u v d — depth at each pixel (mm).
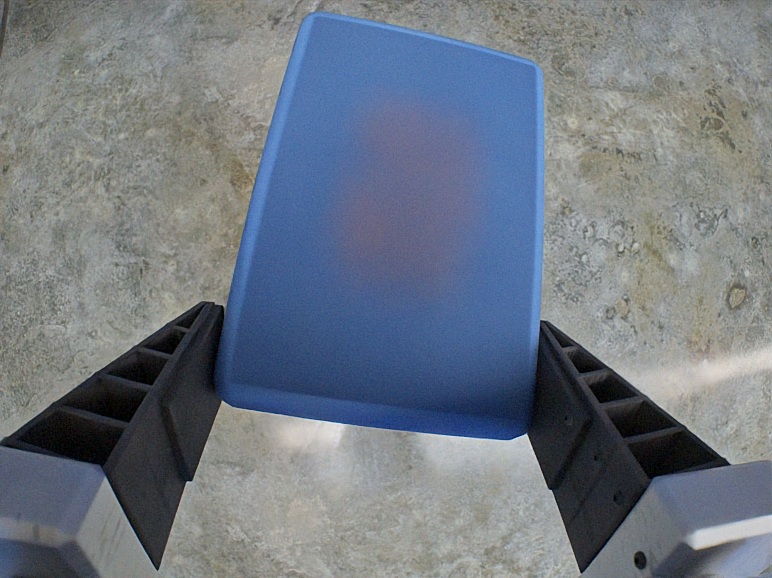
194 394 75
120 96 442
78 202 431
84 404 62
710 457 60
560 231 433
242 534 403
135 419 57
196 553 400
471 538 405
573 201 435
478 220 93
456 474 411
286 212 87
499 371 87
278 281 84
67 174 434
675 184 439
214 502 406
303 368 81
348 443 413
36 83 444
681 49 455
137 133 438
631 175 439
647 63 452
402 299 87
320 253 86
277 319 82
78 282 423
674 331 425
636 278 429
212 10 452
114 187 433
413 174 93
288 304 83
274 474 409
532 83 105
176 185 433
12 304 420
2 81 445
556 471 77
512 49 450
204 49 447
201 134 438
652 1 461
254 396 79
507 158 98
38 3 455
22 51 448
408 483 410
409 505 408
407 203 92
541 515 408
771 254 434
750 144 445
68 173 434
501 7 455
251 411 415
